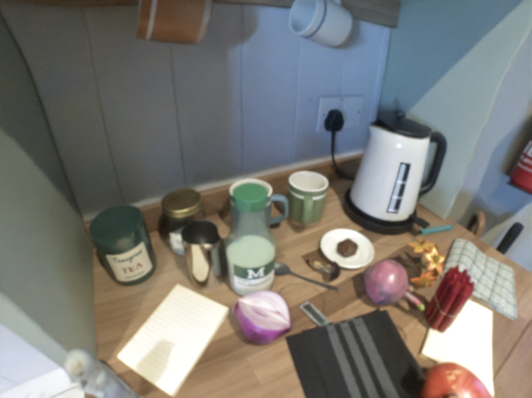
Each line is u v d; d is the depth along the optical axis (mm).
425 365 295
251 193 325
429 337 321
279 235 525
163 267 442
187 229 386
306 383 286
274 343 336
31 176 250
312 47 487
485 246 493
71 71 313
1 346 471
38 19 265
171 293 387
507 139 618
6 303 163
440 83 490
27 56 277
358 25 504
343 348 324
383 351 315
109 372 193
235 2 362
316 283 423
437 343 311
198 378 288
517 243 649
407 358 298
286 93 519
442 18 436
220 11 374
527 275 419
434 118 531
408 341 328
